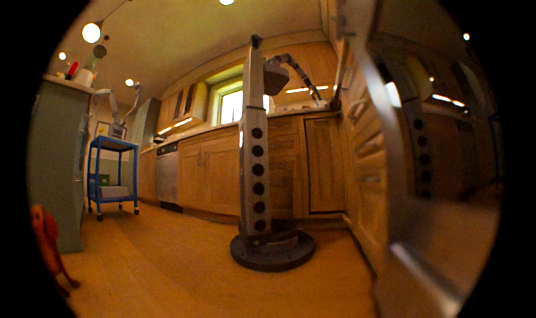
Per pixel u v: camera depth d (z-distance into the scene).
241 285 0.390
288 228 0.668
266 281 0.418
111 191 0.805
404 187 0.162
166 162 1.505
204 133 1.283
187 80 1.958
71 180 0.193
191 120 1.955
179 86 2.031
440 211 0.068
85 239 0.250
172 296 0.257
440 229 0.060
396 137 0.180
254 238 0.565
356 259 0.460
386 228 0.211
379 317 0.125
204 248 0.671
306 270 0.468
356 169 0.552
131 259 0.361
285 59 0.898
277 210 0.992
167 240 0.686
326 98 1.495
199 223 1.131
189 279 0.377
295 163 0.973
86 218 0.475
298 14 1.004
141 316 0.113
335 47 1.076
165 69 1.693
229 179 1.145
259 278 0.438
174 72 1.854
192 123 2.074
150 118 2.058
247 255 0.557
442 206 0.065
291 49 1.358
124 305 0.109
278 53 1.407
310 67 1.268
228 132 1.191
